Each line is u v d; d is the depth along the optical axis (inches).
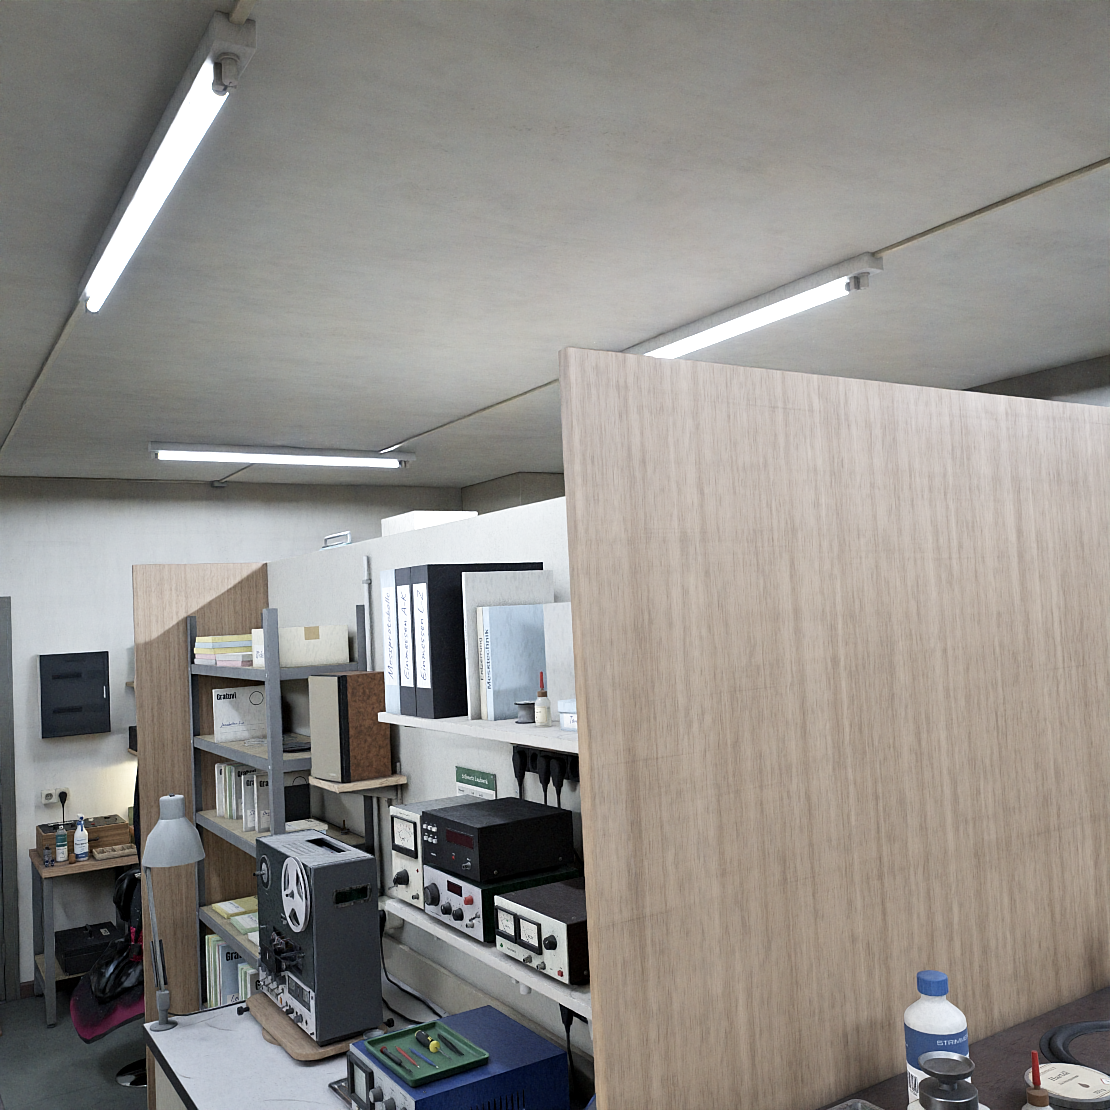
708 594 41.61
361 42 60.32
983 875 49.48
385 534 134.17
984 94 70.46
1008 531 52.42
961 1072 36.19
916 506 48.77
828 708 44.75
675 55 63.47
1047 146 79.30
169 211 83.26
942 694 48.82
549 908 71.77
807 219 92.06
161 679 152.54
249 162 75.19
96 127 68.85
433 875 84.59
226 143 72.06
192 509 235.29
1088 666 55.31
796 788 43.42
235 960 143.11
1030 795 51.85
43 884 194.73
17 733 213.45
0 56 59.89
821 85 68.10
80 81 63.03
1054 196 89.55
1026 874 51.23
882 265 102.37
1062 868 52.83
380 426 180.40
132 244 82.10
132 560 227.69
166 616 153.54
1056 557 54.46
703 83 67.06
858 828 45.21
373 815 124.80
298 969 105.30
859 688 45.86
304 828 124.30
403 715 88.91
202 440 185.24
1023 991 50.46
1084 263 108.66
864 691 46.01
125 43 59.20
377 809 124.87
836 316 124.37
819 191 85.85
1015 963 50.29
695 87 67.53
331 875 99.34
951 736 48.95
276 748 120.57
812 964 43.20
